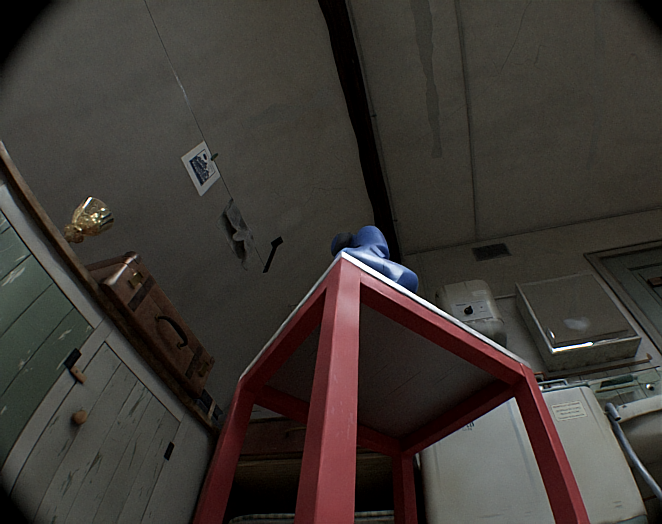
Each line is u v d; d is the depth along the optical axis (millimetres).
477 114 2085
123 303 896
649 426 976
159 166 1403
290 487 1188
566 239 2351
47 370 694
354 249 960
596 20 1700
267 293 1959
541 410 583
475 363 620
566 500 461
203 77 1418
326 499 267
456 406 754
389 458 1016
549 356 1573
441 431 762
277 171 1796
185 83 1376
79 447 726
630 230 2238
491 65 1913
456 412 745
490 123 2111
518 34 1802
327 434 310
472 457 972
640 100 1931
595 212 2414
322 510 259
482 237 2596
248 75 1550
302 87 1759
